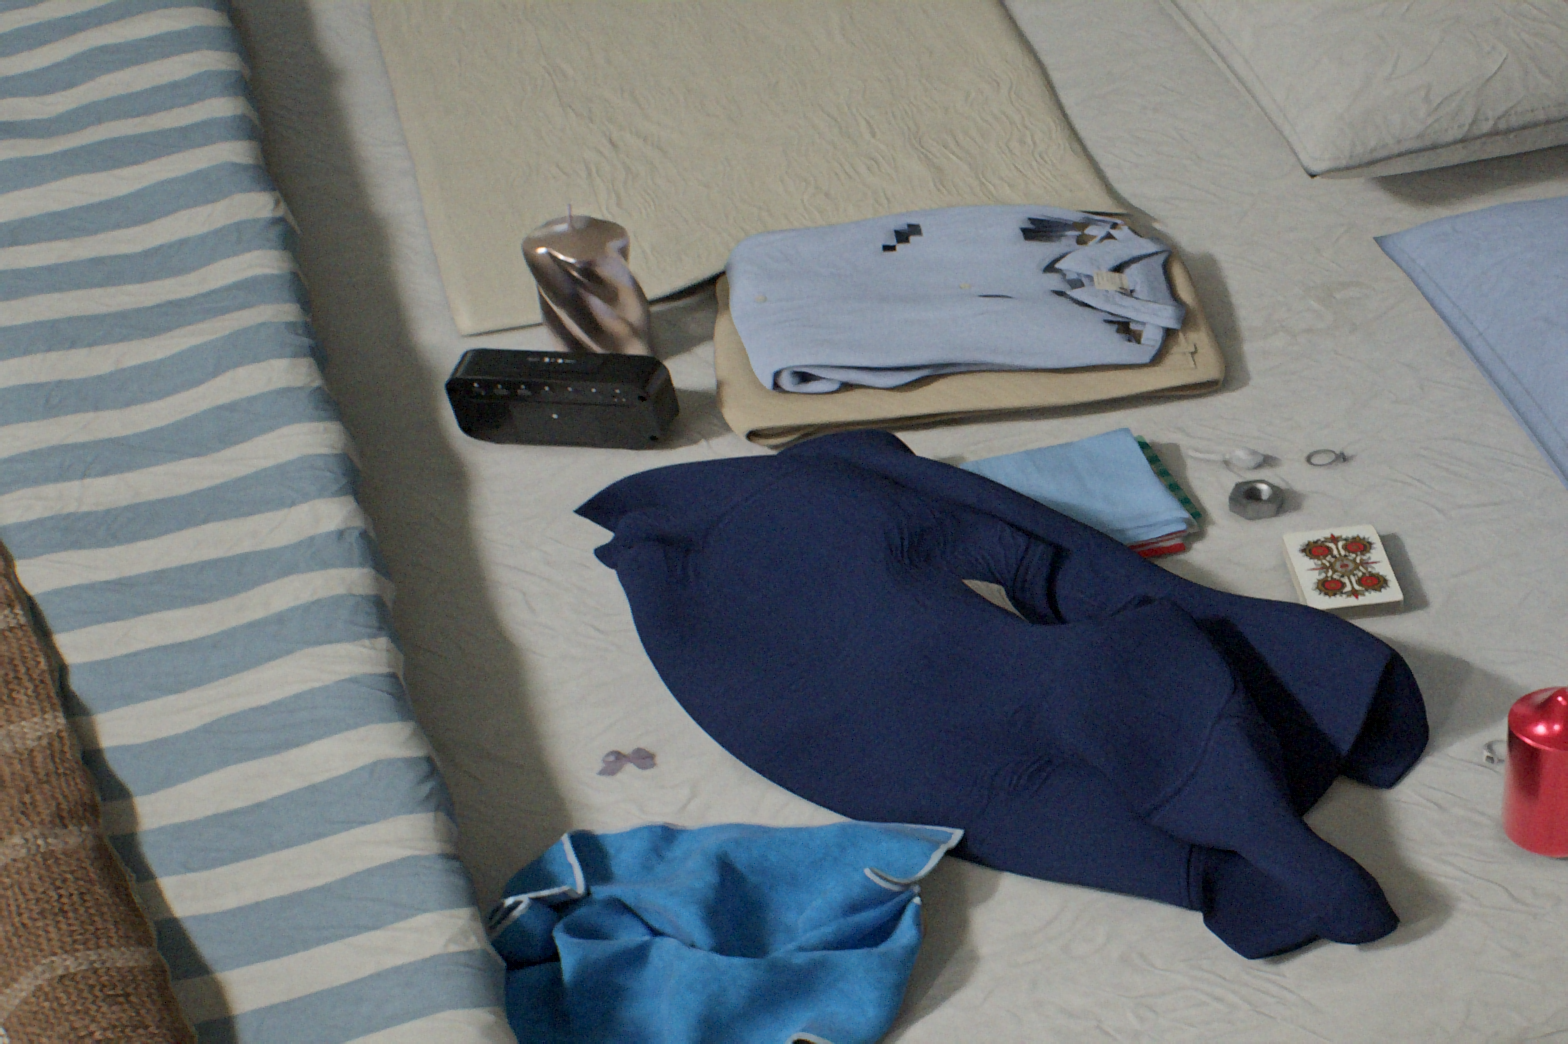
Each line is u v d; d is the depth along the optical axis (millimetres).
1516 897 1628
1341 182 2245
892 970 1545
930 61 2391
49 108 2235
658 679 1780
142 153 2146
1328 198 2225
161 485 1836
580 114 2323
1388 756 1717
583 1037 1545
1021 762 1684
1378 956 1590
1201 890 1606
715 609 1783
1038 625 1692
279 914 1536
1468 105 2149
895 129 2303
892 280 2054
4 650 1692
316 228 2194
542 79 2368
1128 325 2042
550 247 1955
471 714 1753
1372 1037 1541
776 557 1784
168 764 1636
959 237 2096
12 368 1939
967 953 1596
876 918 1587
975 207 2119
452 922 1522
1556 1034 1557
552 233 1964
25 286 2022
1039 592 1780
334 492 1815
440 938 1511
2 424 1889
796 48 2410
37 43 2310
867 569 1748
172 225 2074
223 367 1914
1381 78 2139
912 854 1614
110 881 1526
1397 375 2037
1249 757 1627
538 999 1548
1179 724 1672
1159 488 1900
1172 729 1671
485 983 1487
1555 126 2189
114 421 1896
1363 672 1688
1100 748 1651
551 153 2274
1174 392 2007
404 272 2145
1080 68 2390
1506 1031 1553
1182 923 1615
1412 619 1825
